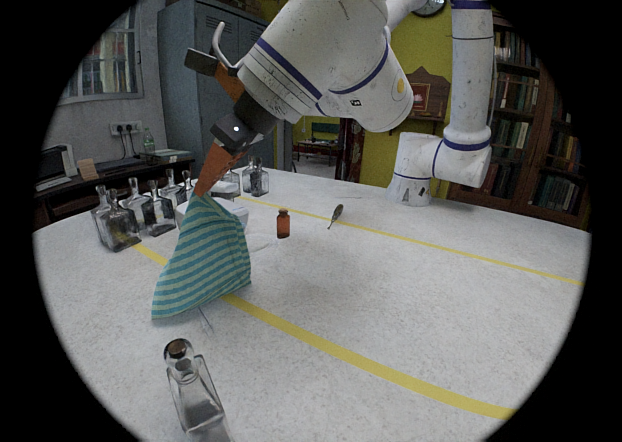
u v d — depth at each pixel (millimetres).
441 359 358
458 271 582
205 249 391
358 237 726
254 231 732
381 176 2179
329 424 272
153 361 330
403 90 334
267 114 290
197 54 271
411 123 1909
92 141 1530
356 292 502
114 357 324
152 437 231
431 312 454
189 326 398
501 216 948
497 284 535
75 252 565
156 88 1832
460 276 563
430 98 1765
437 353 369
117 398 266
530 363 334
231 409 281
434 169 906
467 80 650
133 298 444
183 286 380
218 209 363
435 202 1063
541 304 465
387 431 264
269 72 247
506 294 501
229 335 389
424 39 1647
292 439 254
